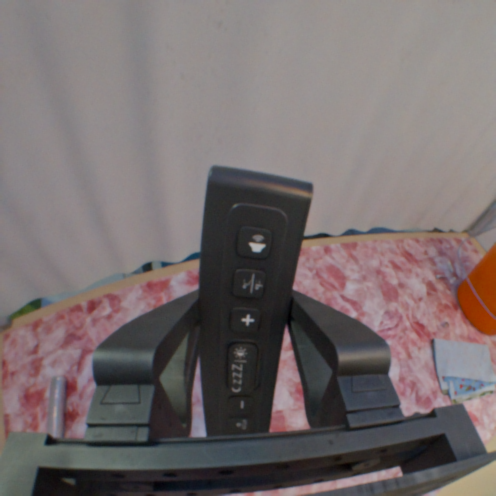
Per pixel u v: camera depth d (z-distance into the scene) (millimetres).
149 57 135
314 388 112
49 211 206
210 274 100
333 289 521
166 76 162
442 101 329
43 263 258
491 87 312
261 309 116
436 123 380
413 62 247
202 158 289
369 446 70
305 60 211
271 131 295
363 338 86
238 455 59
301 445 65
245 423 153
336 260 559
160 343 66
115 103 162
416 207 633
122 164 232
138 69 142
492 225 817
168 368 97
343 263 563
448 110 355
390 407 80
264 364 134
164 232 360
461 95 327
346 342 82
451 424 81
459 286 665
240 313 112
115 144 203
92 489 58
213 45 158
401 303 573
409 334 543
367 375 84
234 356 122
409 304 582
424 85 288
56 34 73
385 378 86
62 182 193
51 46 78
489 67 273
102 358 56
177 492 69
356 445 69
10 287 244
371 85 273
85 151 181
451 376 517
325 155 379
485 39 213
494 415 543
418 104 334
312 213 505
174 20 116
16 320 273
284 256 105
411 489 57
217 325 114
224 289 105
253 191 86
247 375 130
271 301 115
